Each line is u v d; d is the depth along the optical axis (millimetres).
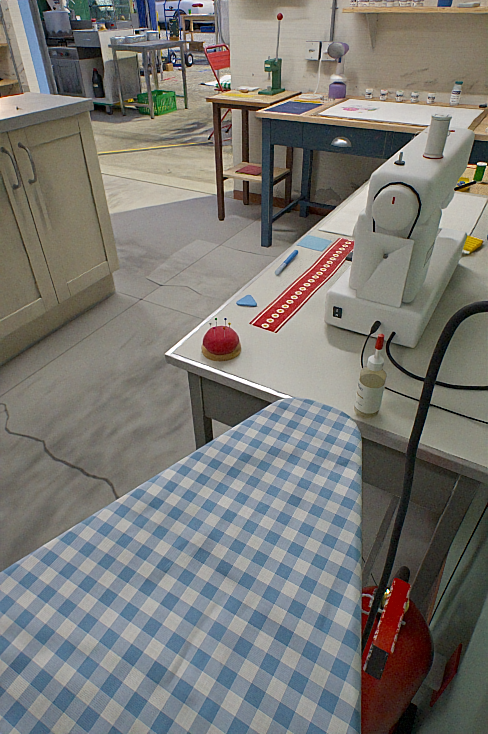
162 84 7957
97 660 336
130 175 4027
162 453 1609
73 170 1952
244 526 418
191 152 4592
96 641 346
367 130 2227
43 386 1893
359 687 325
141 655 338
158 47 5526
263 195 2692
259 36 2842
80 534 414
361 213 745
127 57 5887
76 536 413
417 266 742
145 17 7623
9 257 1821
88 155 1985
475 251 1112
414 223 699
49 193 1887
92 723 307
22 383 1909
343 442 493
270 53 2863
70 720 309
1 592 375
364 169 2958
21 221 1809
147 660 335
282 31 2764
